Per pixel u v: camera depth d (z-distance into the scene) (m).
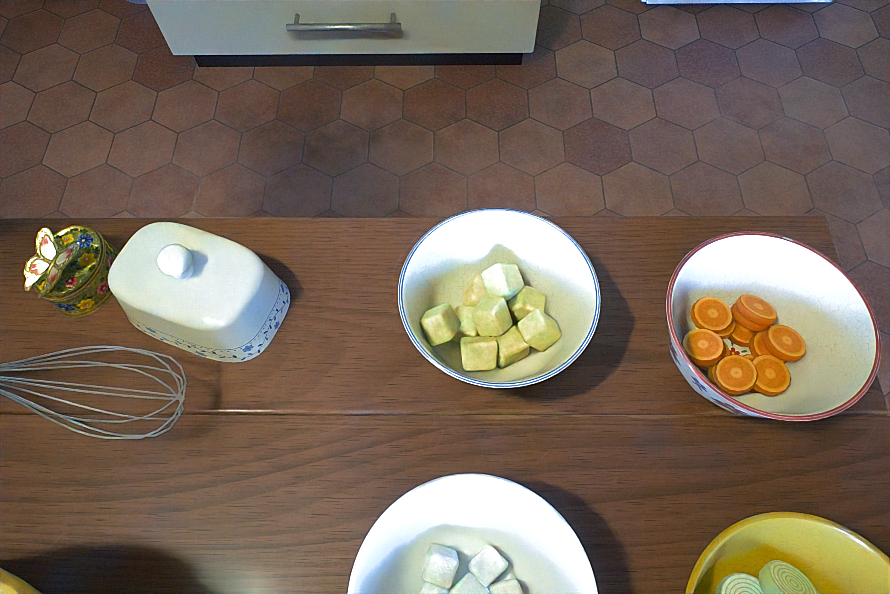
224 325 0.419
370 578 0.336
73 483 0.419
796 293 0.427
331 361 0.456
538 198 1.439
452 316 0.416
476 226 0.430
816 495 0.409
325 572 0.392
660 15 1.705
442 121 1.546
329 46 1.490
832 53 1.633
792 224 0.503
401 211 1.428
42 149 1.523
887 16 1.692
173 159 1.504
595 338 0.461
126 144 1.526
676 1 1.645
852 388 0.370
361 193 1.452
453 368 0.413
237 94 1.595
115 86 1.613
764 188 1.443
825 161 1.476
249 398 0.444
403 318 0.388
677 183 1.453
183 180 1.475
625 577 0.389
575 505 0.409
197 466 0.423
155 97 1.594
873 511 0.405
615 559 0.394
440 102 1.574
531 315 0.421
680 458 0.421
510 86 1.595
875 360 0.372
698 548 0.396
